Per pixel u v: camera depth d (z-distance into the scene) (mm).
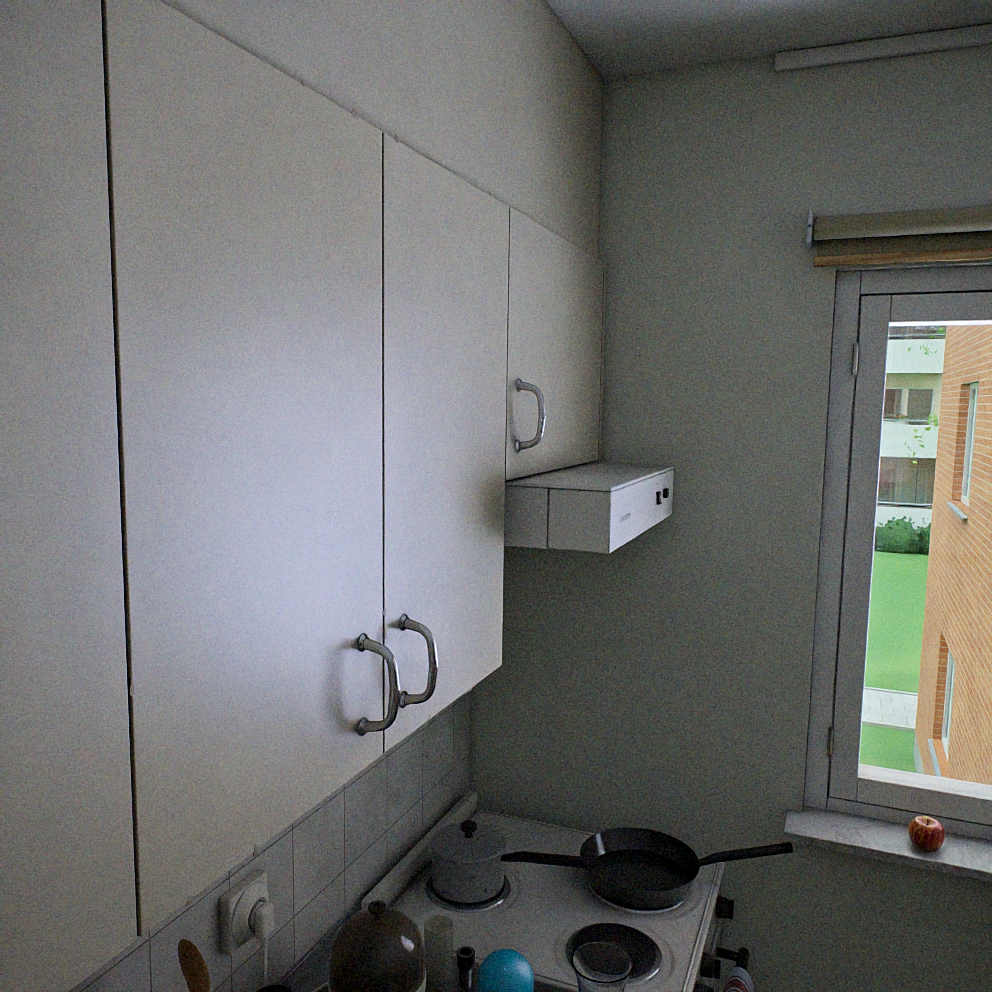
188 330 650
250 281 714
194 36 638
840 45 1529
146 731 635
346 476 871
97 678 589
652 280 1720
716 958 1504
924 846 1559
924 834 1554
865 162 1549
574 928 1519
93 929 599
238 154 691
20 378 521
